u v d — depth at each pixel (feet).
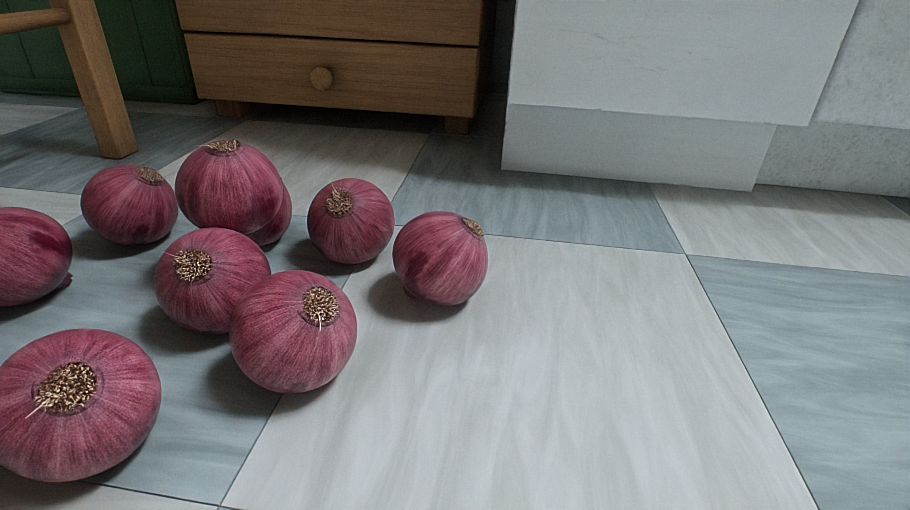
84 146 2.155
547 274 1.398
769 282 1.403
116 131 1.984
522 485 0.831
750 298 1.330
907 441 0.931
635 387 1.034
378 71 2.267
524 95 1.708
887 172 1.947
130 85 2.769
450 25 2.117
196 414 0.931
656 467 0.869
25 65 2.794
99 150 2.118
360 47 2.222
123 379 0.762
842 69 1.544
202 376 1.015
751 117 1.638
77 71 1.847
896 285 1.413
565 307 1.267
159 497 0.786
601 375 1.061
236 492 0.800
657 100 1.654
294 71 2.321
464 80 2.234
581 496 0.817
